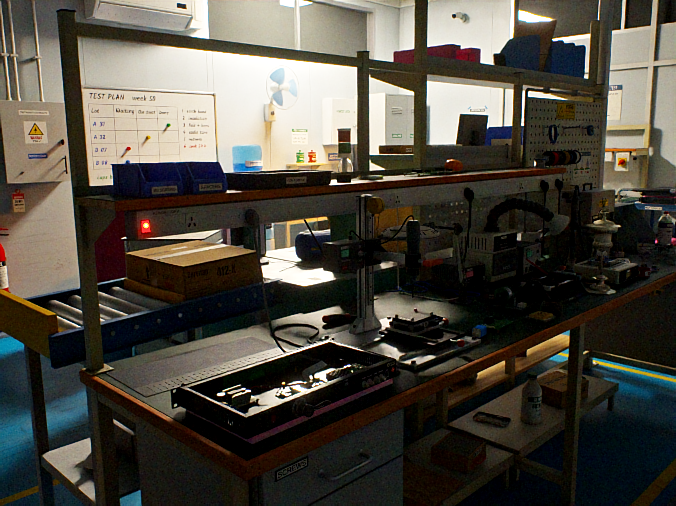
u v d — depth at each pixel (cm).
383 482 144.5
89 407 181.6
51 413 322.7
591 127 331.3
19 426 308.0
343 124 648.6
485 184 234.4
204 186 152.0
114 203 135.0
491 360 165.7
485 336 182.5
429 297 229.8
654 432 292.4
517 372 325.0
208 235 330.1
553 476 233.9
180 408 135.1
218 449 116.6
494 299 225.5
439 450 236.3
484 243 245.9
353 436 135.3
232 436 121.7
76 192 149.5
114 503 163.7
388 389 144.0
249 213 158.0
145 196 142.0
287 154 620.3
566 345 365.6
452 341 169.8
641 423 301.9
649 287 244.2
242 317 249.0
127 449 214.9
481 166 270.3
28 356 214.2
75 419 315.1
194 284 206.7
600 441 284.3
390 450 145.0
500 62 313.5
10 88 438.3
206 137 551.8
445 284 242.6
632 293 232.3
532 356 347.6
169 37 162.7
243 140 581.5
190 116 538.3
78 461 214.9
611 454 272.4
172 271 208.1
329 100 635.8
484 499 239.3
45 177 447.4
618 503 235.4
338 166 663.0
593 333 323.1
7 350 425.0
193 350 173.2
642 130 545.7
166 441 133.8
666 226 318.5
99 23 476.5
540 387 270.0
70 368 388.4
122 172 148.3
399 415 146.0
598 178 356.4
